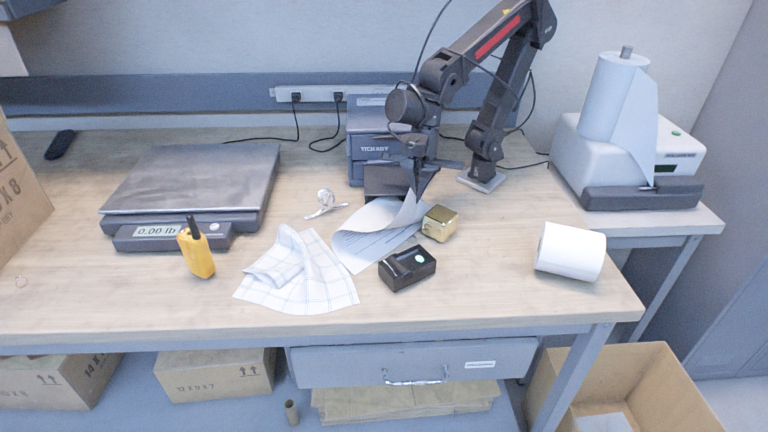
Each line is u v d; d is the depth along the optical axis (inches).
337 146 45.92
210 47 44.80
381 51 46.23
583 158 42.98
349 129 35.69
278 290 28.73
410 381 30.38
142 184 35.19
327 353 29.71
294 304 27.71
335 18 43.84
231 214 32.83
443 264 31.14
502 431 46.28
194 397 47.99
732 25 46.63
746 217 46.74
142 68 45.66
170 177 36.14
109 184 39.18
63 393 44.89
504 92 34.61
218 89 46.10
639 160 41.06
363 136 36.02
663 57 48.51
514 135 48.82
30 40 43.07
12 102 45.39
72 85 44.73
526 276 30.25
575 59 48.07
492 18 30.53
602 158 41.26
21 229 31.95
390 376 31.99
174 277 29.61
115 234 32.54
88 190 38.32
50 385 43.89
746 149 46.51
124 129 48.69
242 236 33.38
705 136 52.28
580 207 43.98
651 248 63.04
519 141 47.60
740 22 46.46
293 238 30.95
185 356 45.45
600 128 41.00
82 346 28.45
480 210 36.71
